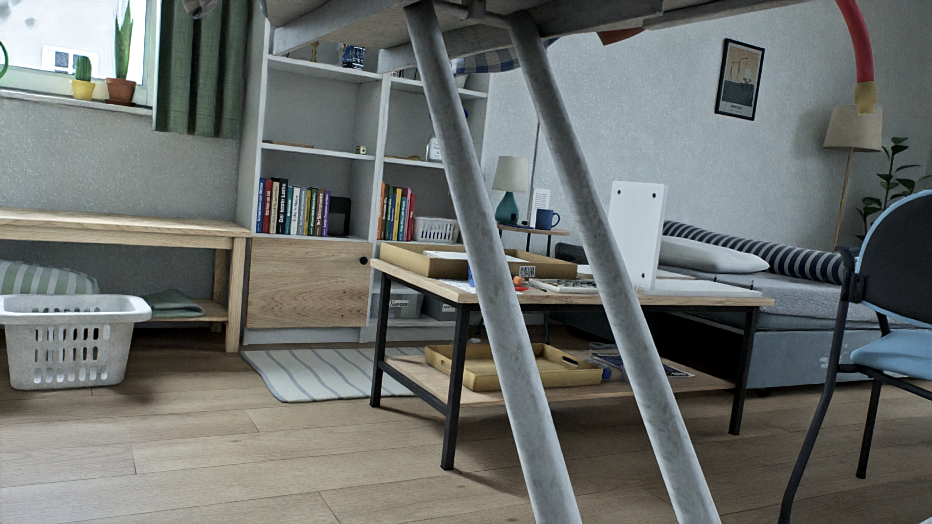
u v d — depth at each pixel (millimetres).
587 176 489
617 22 487
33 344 2022
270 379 2360
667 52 4018
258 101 2704
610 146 3927
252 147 2767
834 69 4730
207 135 2750
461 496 1665
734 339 3590
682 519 391
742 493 1857
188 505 1486
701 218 4352
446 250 2311
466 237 423
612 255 459
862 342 3016
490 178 3591
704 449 2163
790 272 3234
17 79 2659
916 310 1569
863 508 1843
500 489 1725
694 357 3460
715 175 4352
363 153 2938
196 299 2920
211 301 2911
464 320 1760
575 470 1893
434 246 2288
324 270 2891
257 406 2124
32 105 2610
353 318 2985
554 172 3774
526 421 368
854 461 2198
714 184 4360
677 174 4200
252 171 2754
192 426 1916
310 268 2861
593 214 474
